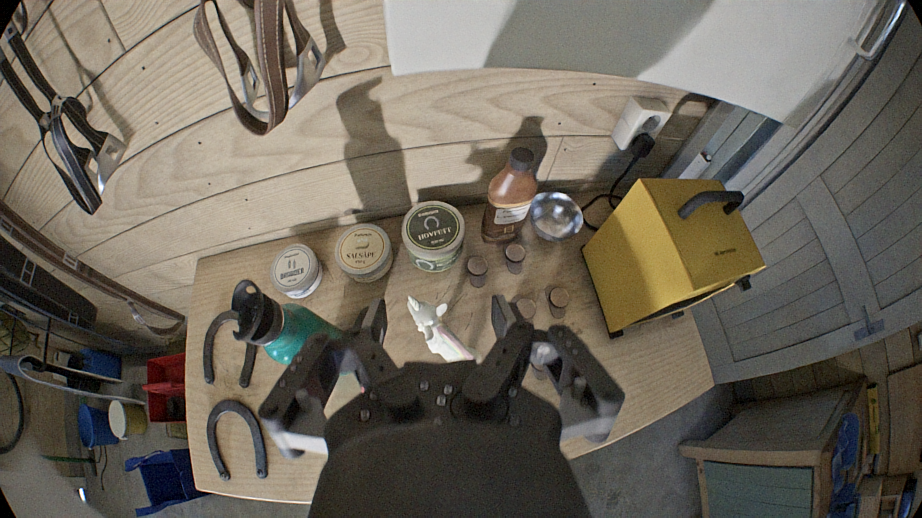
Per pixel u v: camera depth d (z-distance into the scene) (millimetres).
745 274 289
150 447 845
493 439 53
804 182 596
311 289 482
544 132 444
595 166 551
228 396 391
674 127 461
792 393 771
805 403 617
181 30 146
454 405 93
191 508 752
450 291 507
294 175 405
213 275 490
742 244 308
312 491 341
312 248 530
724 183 1174
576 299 511
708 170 1265
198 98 228
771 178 777
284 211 472
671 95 383
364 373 104
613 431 407
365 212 544
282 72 186
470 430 55
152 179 286
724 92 140
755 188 877
